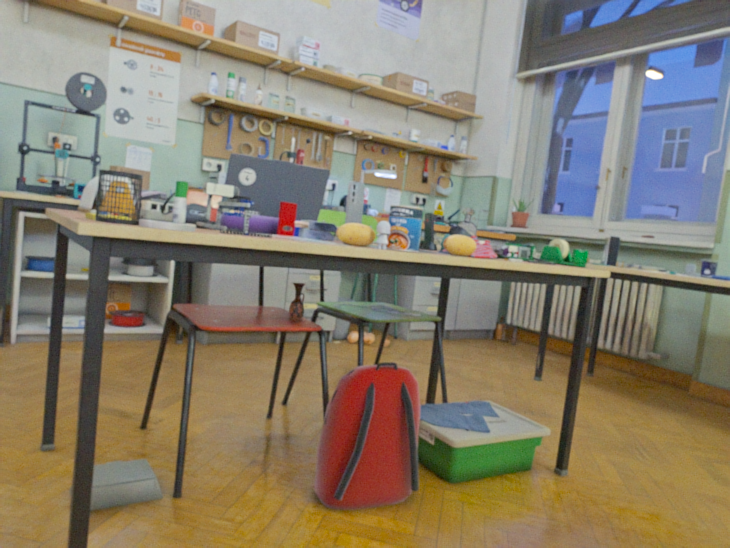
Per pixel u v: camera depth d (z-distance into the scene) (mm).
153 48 3482
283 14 3918
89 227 982
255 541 1317
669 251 3607
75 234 1286
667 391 3376
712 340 3236
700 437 2529
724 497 1888
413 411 1561
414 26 4538
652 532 1584
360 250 1302
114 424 1914
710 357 3240
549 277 1747
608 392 3180
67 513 1344
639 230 3845
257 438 1935
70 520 1066
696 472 2089
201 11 3498
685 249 3389
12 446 1662
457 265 1525
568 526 1563
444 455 1770
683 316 3513
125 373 2501
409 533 1431
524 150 4725
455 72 4835
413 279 4006
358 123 4365
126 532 1294
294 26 3974
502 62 4717
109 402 2118
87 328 1028
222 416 2107
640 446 2312
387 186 4564
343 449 1485
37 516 1317
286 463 1761
